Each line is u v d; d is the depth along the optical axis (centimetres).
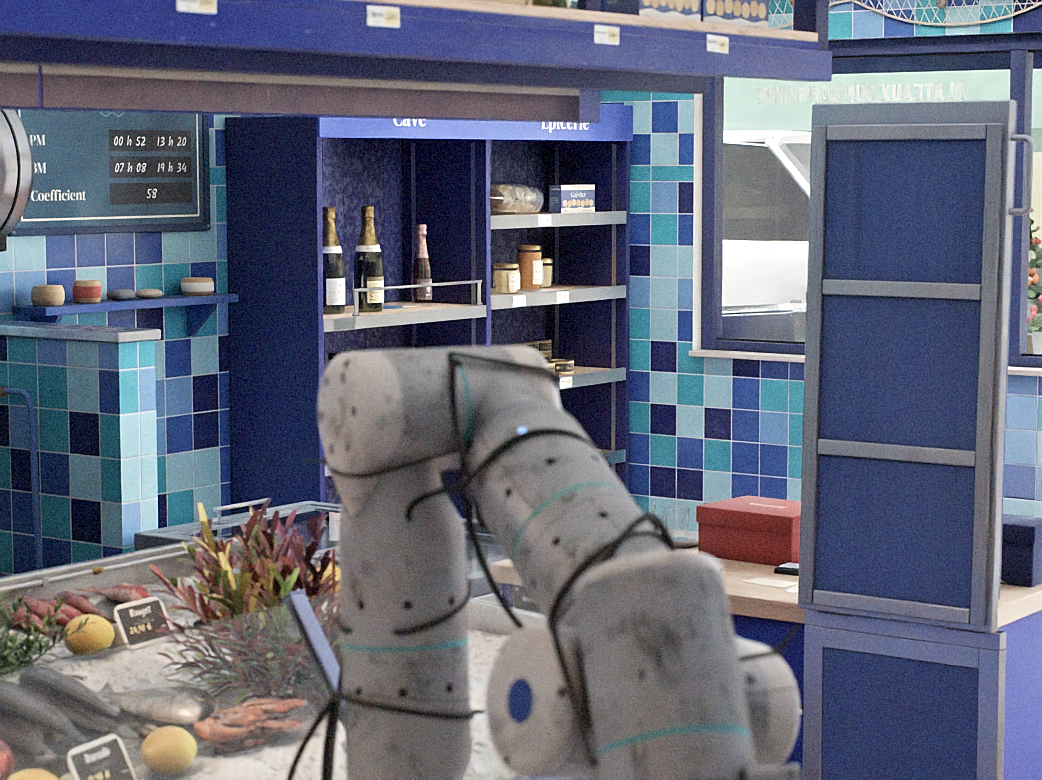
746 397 739.5
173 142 621.4
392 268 702.3
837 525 415.9
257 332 638.3
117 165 604.6
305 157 622.1
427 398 176.1
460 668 180.5
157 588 364.2
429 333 702.2
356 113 303.2
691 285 748.4
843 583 415.7
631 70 286.9
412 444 176.2
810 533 418.3
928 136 400.3
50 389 549.1
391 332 703.8
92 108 264.0
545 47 268.2
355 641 179.4
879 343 408.9
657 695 137.1
